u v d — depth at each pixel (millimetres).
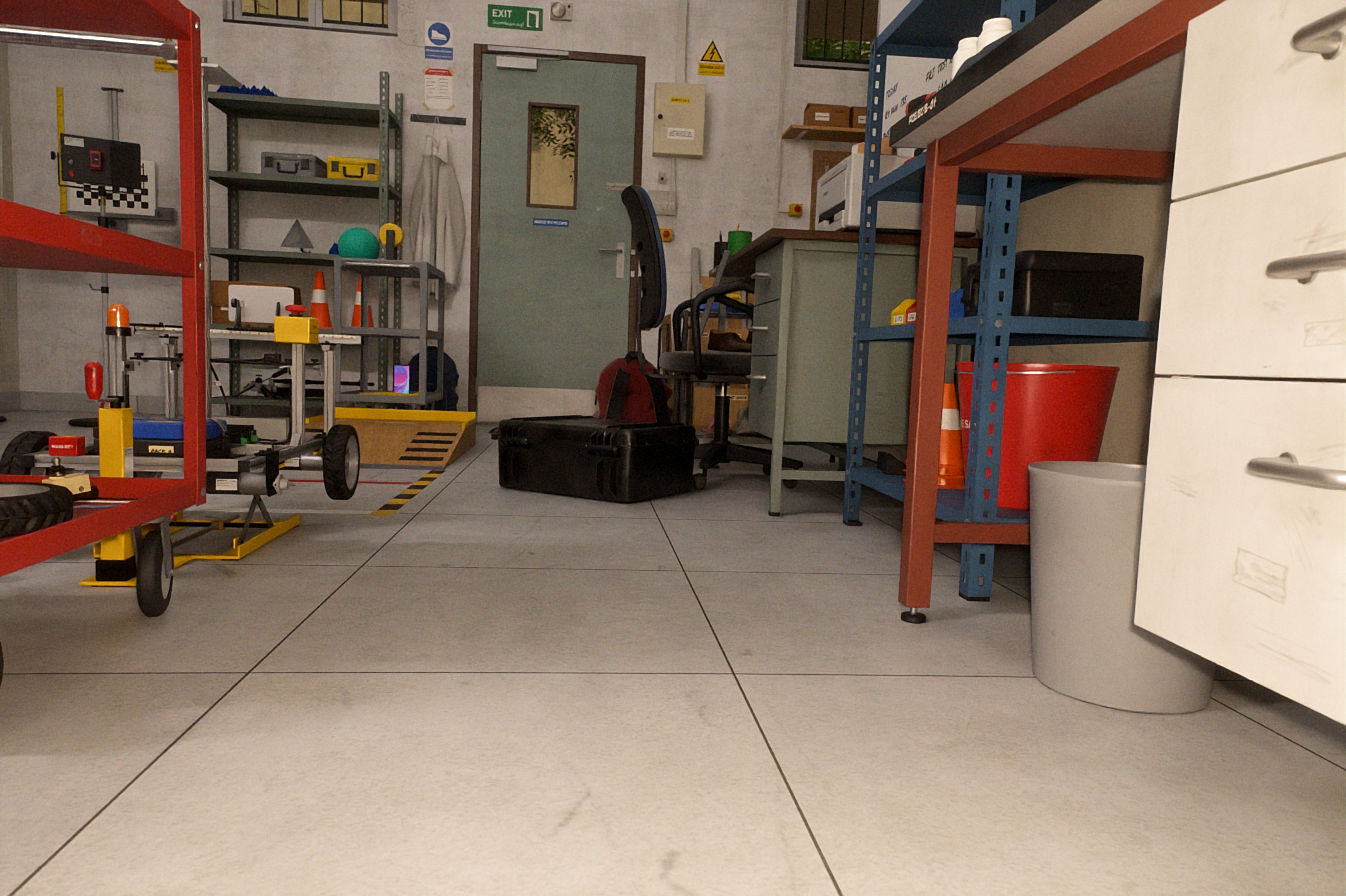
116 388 1915
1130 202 1917
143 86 5132
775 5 5409
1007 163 1463
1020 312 1702
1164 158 1486
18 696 1074
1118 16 943
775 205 5499
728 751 985
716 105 5428
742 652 1324
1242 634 738
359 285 5043
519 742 988
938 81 2942
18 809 820
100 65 5103
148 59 5122
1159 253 1816
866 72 5493
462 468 3325
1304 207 690
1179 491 817
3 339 5060
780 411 2506
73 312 5201
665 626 1438
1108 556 1140
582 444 2679
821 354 2529
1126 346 1912
